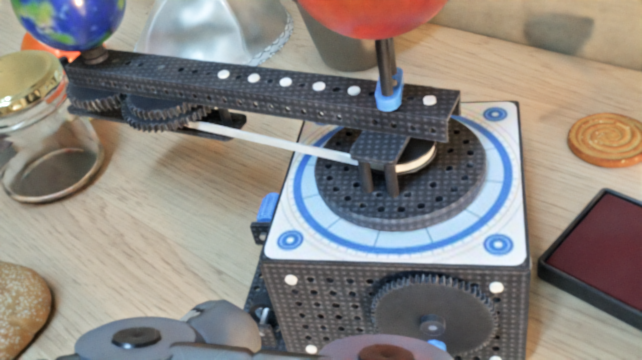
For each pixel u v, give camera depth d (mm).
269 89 355
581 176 453
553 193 446
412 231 329
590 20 538
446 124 313
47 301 432
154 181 528
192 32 626
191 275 445
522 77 551
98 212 511
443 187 335
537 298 385
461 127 369
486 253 311
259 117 571
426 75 577
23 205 533
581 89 525
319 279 333
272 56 645
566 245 395
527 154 479
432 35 625
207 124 389
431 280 310
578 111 506
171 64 394
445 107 317
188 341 90
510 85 545
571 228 403
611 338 358
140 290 442
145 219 495
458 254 313
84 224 503
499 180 346
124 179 537
